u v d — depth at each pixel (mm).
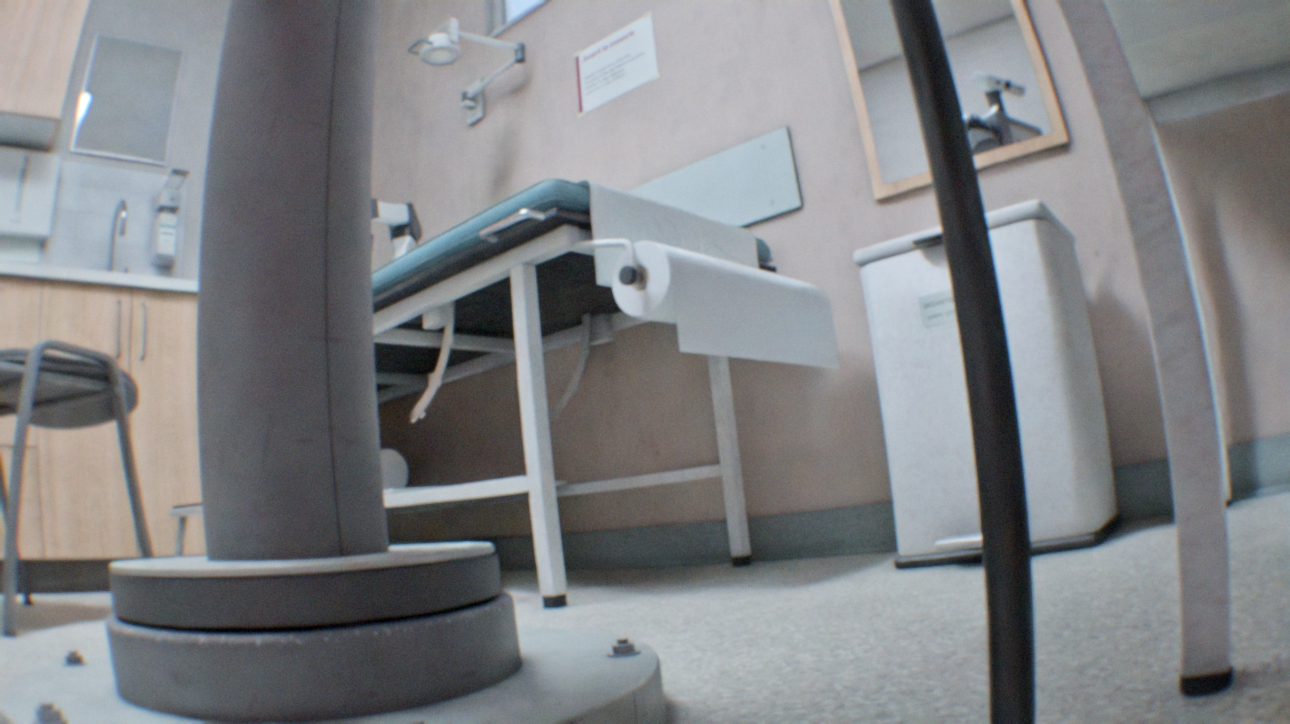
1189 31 960
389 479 2052
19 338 1645
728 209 1898
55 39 1901
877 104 1648
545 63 2386
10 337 1622
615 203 1390
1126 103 402
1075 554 1024
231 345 523
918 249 1259
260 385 519
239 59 565
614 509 2095
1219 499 360
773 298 1435
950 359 1208
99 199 2285
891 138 1626
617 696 455
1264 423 1121
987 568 317
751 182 1859
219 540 507
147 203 2441
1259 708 300
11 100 1775
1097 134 1349
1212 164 1195
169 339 2029
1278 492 1077
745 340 1339
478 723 407
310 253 552
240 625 412
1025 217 1137
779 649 762
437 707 447
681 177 1995
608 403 2128
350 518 540
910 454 1242
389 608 459
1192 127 1218
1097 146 1350
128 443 1253
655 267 1238
